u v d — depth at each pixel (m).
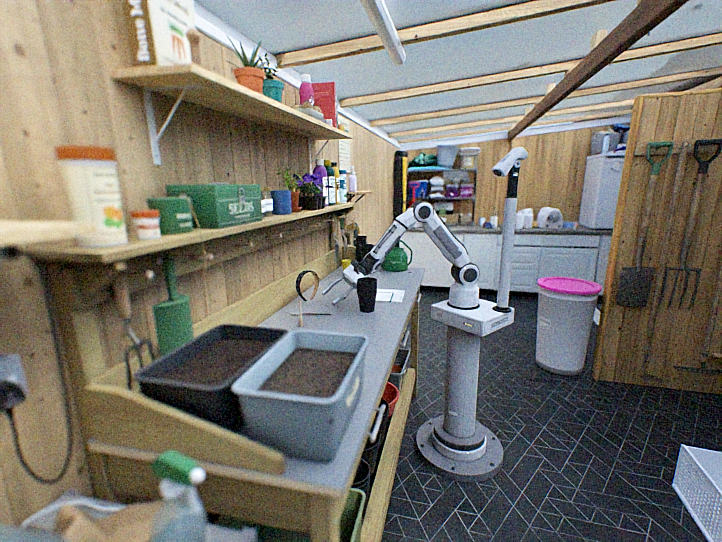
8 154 0.717
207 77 0.904
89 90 0.862
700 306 2.565
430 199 5.447
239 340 1.075
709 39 2.122
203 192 1.043
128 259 0.897
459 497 1.805
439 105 3.200
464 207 5.354
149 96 1.017
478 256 4.836
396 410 2.107
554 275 4.660
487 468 1.921
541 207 5.105
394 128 4.201
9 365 0.694
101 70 0.888
